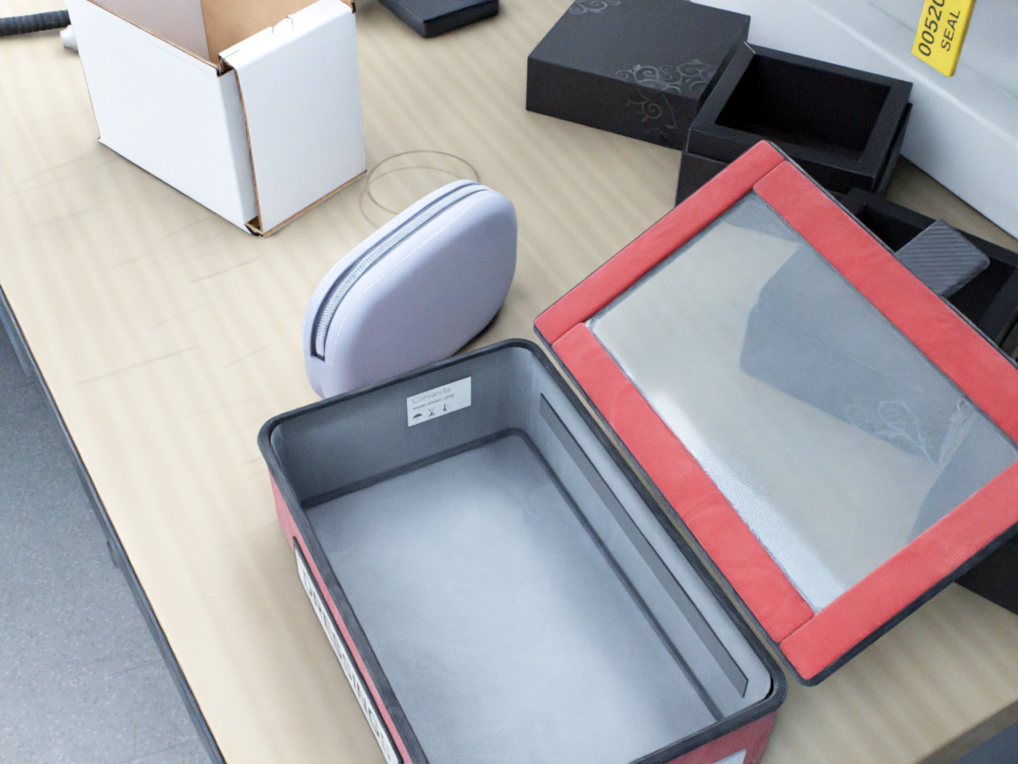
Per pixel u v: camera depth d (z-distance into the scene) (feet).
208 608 1.950
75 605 5.312
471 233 2.182
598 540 2.016
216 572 1.999
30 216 2.630
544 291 2.491
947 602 1.982
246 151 2.486
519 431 2.179
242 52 2.350
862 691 1.866
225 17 2.770
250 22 2.719
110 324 2.401
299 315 2.429
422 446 2.122
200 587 1.978
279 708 1.830
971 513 1.600
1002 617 1.963
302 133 2.529
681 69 2.815
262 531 2.058
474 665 1.869
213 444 2.190
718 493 1.773
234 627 1.927
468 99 2.970
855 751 1.796
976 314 2.372
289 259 2.546
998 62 2.666
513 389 2.130
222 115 2.398
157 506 2.091
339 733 1.803
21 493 5.736
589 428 1.934
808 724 1.826
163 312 2.428
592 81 2.813
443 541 2.030
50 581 5.396
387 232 2.111
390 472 2.109
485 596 1.956
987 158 2.613
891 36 2.815
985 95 2.651
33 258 2.534
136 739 4.878
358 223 2.632
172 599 1.960
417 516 2.066
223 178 2.529
